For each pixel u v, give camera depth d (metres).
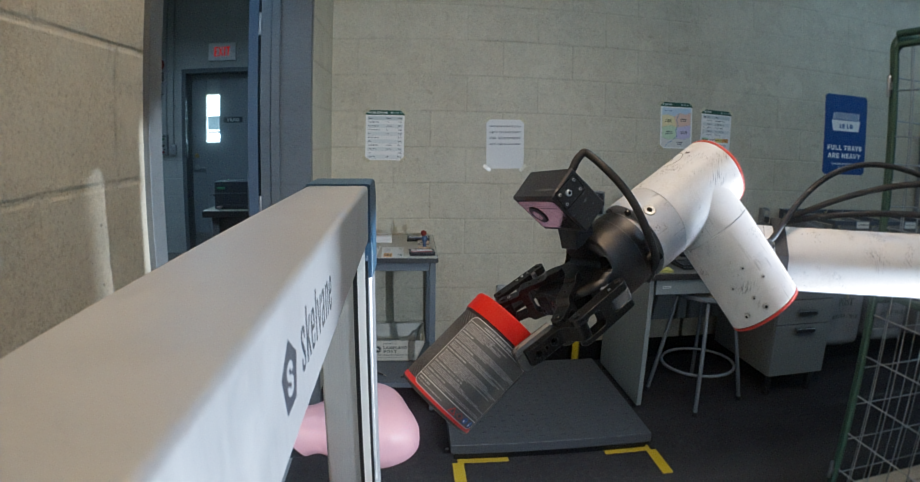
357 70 3.045
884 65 3.296
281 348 0.177
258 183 2.379
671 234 0.492
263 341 0.154
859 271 0.549
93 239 0.681
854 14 3.219
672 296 3.266
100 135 0.694
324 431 1.483
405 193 3.179
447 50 3.068
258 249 0.251
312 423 1.500
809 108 3.298
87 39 0.640
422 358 0.451
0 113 0.479
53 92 0.574
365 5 2.989
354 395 0.664
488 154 3.180
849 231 0.575
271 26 2.264
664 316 3.283
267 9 2.250
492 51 3.088
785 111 3.287
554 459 2.313
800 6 3.181
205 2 5.828
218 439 0.111
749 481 2.052
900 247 0.536
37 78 0.540
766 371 2.787
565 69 3.137
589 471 2.211
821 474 2.036
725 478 2.091
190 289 0.182
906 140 3.402
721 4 3.142
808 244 0.575
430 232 3.227
